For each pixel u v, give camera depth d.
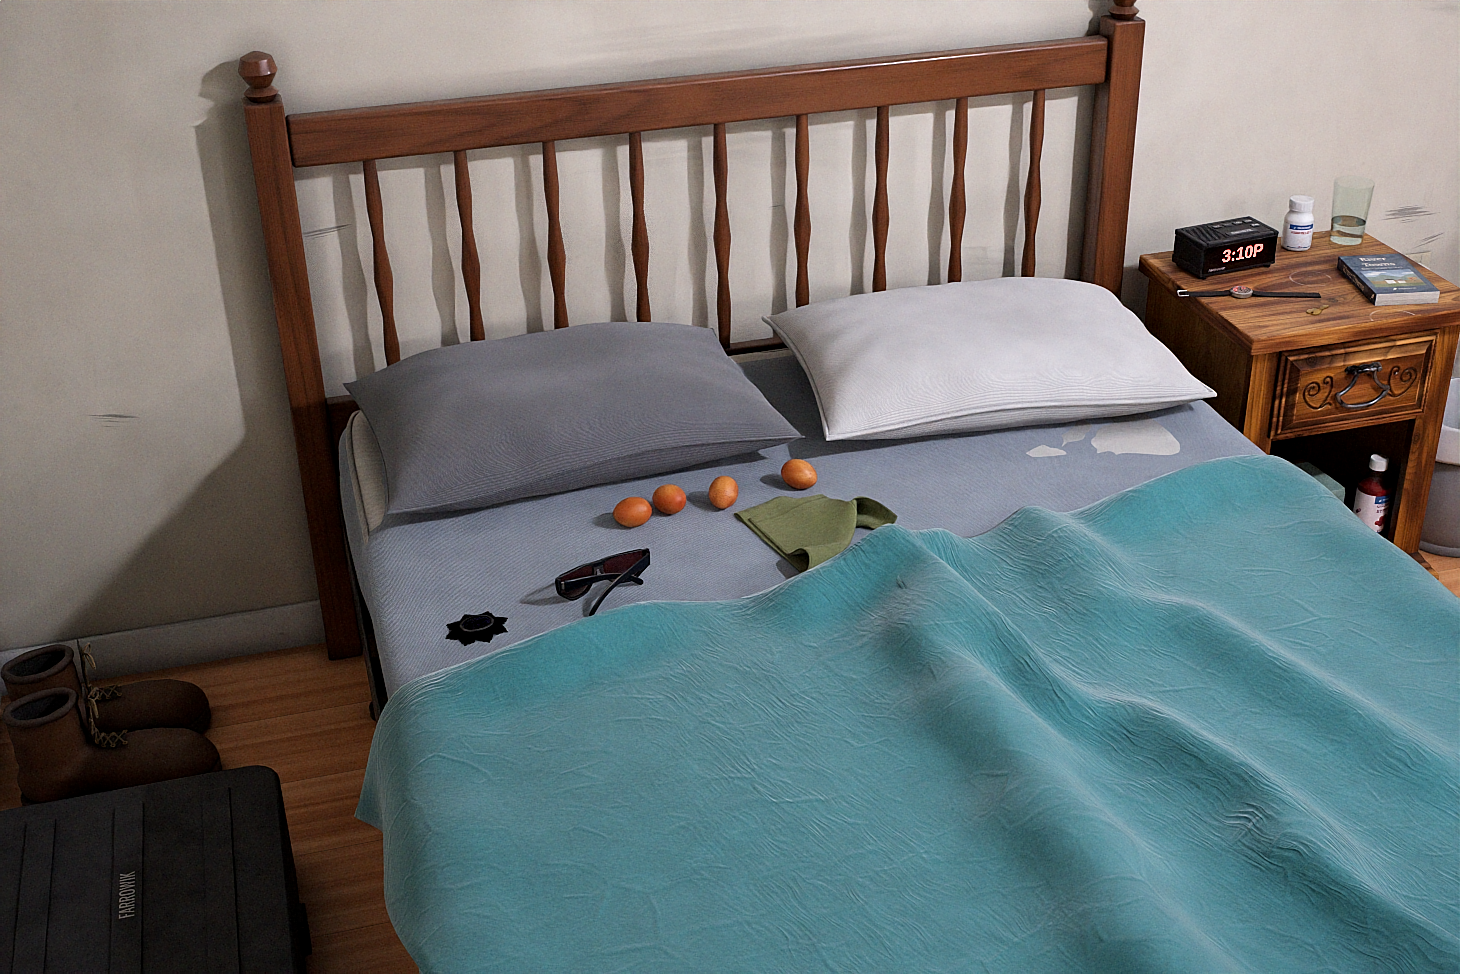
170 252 2.869
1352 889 1.797
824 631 2.305
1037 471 2.700
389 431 2.670
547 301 3.089
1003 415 2.766
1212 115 3.285
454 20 2.825
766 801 2.009
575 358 2.763
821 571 2.358
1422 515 3.236
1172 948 1.710
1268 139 3.342
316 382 2.955
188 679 3.167
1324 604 2.348
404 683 2.247
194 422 3.012
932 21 3.048
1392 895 1.834
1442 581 3.371
